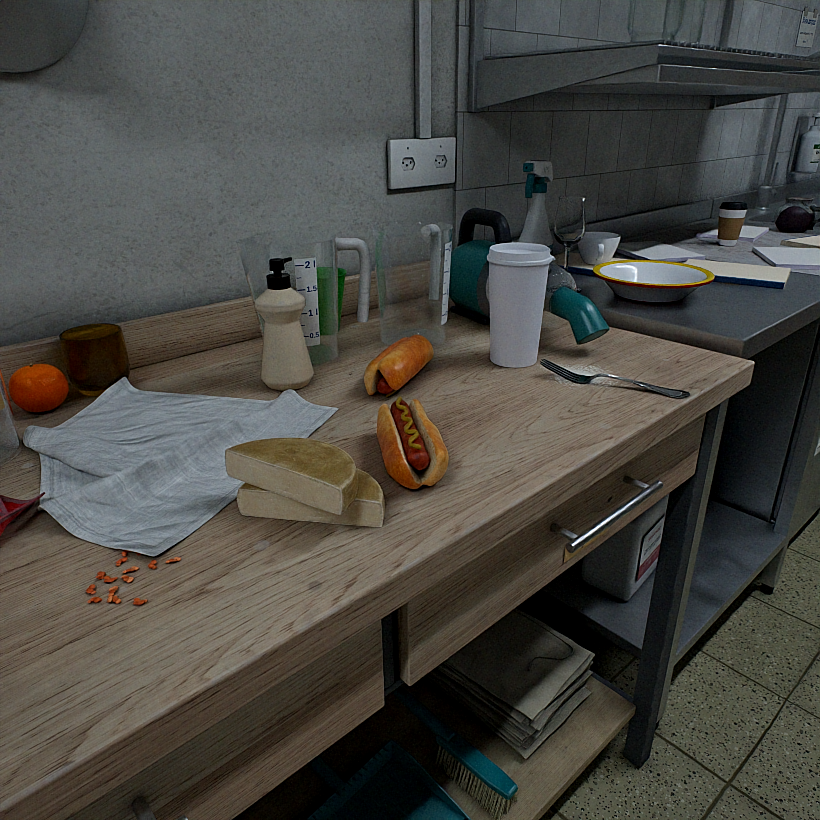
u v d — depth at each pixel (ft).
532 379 3.025
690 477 3.446
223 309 3.446
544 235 4.414
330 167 3.747
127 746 1.322
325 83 3.569
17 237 2.797
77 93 2.791
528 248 3.161
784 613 5.671
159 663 1.477
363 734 4.030
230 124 3.279
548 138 4.941
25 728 1.324
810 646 5.320
